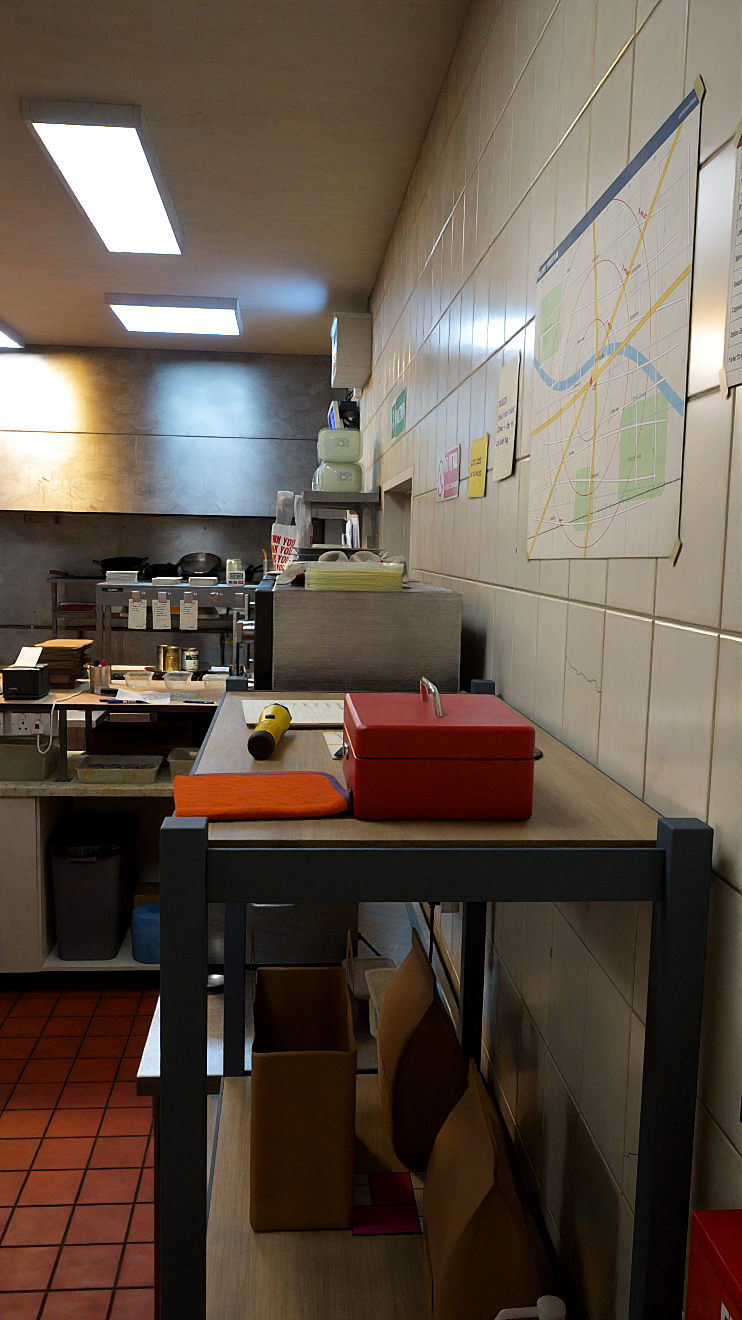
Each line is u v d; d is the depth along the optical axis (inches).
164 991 31.42
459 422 84.61
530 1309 38.01
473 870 32.19
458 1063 59.12
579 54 50.68
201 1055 31.76
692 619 35.64
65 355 231.87
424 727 34.74
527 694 59.68
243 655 289.40
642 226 41.05
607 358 45.32
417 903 101.25
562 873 32.43
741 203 32.06
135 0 82.76
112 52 91.70
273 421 237.19
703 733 34.60
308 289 175.65
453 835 33.49
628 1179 41.40
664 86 39.04
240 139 110.85
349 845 32.76
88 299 186.72
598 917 45.72
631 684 41.80
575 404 50.27
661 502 38.56
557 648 53.25
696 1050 33.01
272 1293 48.21
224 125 107.22
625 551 42.57
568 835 33.80
